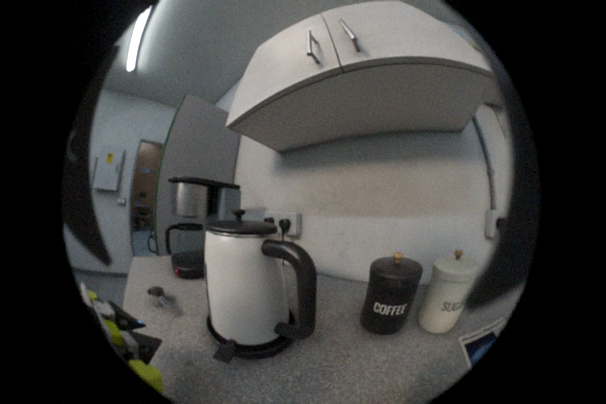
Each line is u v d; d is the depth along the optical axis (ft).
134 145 2.819
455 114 0.569
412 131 1.112
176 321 0.390
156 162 11.341
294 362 0.357
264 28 1.881
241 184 2.619
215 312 0.423
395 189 1.218
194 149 1.969
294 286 1.237
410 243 1.069
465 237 0.688
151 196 10.922
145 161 9.823
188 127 1.795
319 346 0.477
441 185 0.926
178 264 0.982
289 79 0.806
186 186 1.094
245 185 2.536
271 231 0.579
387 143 1.281
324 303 0.939
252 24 1.646
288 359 0.376
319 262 1.595
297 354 0.417
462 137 0.725
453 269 0.364
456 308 0.242
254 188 2.372
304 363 0.351
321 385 0.198
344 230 1.479
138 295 0.352
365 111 1.002
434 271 0.501
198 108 1.887
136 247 4.807
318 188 1.704
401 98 0.723
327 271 1.524
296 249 0.472
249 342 0.389
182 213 1.062
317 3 1.033
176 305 0.535
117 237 2.010
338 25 0.603
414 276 0.483
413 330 0.396
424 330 0.345
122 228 2.351
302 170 1.857
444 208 0.891
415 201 1.089
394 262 0.661
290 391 0.164
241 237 0.503
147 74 1.509
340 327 0.631
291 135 1.554
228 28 1.554
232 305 0.426
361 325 0.614
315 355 0.407
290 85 0.792
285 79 0.831
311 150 1.809
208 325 0.454
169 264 1.079
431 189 0.993
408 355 0.226
